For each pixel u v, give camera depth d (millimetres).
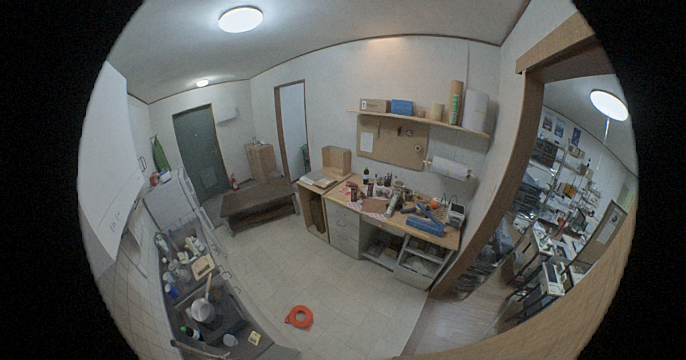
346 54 1377
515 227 2015
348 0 539
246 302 839
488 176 929
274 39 990
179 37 274
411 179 1624
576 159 1116
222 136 2508
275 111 2409
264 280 1423
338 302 1321
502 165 691
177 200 926
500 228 954
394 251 1615
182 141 1803
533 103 387
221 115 2273
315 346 888
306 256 1806
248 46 968
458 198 1403
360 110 1384
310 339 944
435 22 674
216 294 592
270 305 1178
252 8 411
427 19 662
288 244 1942
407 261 1453
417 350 835
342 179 1859
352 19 800
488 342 171
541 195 1687
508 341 116
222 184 2866
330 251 1903
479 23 478
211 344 307
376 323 1125
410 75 1180
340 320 1149
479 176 1194
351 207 1414
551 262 876
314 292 1398
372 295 1400
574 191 1278
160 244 589
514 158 556
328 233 1901
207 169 2409
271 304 1191
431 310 1185
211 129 2310
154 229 636
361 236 1612
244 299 860
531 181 644
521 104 459
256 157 2785
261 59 1498
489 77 813
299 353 799
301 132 3136
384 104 1244
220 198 2692
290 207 2384
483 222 778
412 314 1179
